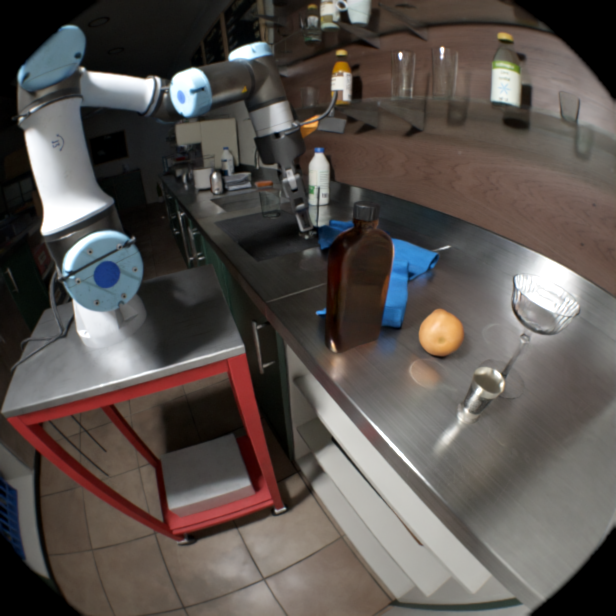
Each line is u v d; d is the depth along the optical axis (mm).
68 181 190
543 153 430
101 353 361
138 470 1026
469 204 666
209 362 371
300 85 1082
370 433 317
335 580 705
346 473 735
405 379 362
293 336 443
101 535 736
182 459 803
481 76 460
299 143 370
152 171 5378
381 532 584
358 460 534
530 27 248
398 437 291
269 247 734
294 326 461
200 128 1716
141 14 1421
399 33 570
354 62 774
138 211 5126
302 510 939
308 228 455
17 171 1672
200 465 792
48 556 536
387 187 909
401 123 746
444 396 334
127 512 504
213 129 1766
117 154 4722
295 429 876
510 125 469
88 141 4199
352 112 759
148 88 270
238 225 900
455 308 500
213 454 828
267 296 538
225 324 421
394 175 861
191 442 1176
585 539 127
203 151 1826
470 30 396
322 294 542
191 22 2011
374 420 312
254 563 758
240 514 760
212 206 1177
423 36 503
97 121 4076
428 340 374
